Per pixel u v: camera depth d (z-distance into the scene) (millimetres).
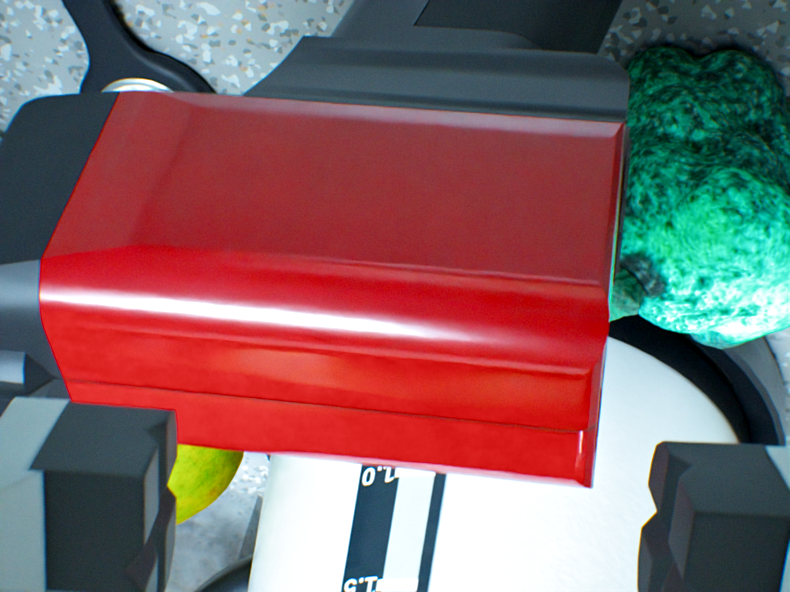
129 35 378
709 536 111
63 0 363
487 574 340
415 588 339
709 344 331
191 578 529
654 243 307
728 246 297
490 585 338
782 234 299
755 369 408
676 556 115
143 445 114
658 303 314
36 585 111
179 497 449
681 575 113
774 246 299
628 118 331
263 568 384
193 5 366
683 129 320
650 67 339
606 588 346
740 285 306
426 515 352
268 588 374
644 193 307
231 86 386
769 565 112
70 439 114
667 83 335
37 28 382
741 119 331
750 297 310
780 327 319
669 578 120
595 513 356
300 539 372
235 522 543
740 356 402
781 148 330
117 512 110
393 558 347
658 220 306
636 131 326
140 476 109
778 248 299
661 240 306
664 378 392
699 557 112
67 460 110
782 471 119
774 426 421
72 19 368
